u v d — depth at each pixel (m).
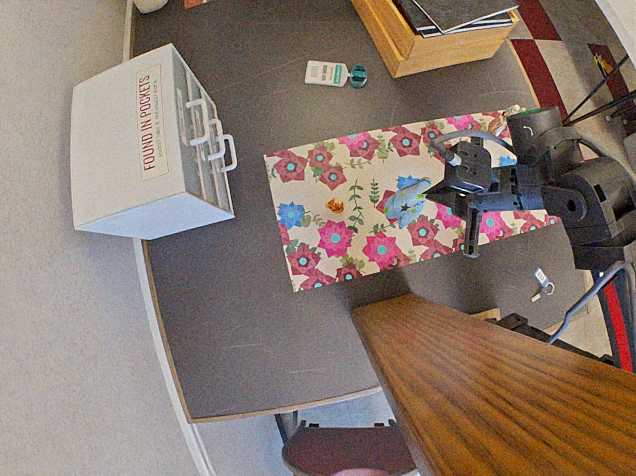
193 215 0.547
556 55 1.677
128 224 0.480
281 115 0.682
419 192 0.462
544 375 0.167
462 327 0.325
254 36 0.700
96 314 0.476
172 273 0.655
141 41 0.703
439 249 0.659
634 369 0.203
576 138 0.260
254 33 0.701
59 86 0.441
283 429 1.473
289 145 0.676
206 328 0.646
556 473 0.085
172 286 0.653
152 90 0.426
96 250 0.519
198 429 0.679
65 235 0.437
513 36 1.683
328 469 0.664
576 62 1.676
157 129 0.420
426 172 0.671
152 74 0.428
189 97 0.509
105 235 0.557
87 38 0.527
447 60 0.666
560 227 0.663
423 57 0.626
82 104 0.426
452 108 0.684
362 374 0.639
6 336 0.268
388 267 0.656
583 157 1.618
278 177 0.670
